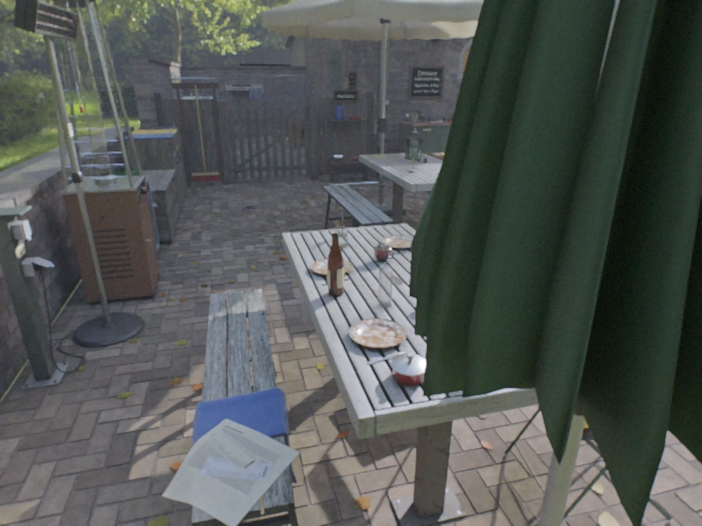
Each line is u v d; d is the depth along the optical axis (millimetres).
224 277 3982
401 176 4171
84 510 1842
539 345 704
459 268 756
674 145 562
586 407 757
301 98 13302
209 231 5163
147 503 1874
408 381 1335
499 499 1893
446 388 836
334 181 7630
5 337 2575
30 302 2456
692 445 641
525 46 652
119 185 3347
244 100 12936
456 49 7601
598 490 1931
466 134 767
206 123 7057
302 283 2020
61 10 2475
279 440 1580
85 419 2329
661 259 570
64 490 1931
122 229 3349
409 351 1514
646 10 519
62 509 1847
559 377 607
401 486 1957
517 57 656
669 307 549
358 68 8203
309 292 1926
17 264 2365
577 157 626
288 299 3595
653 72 617
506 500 1889
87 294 3449
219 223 5443
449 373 825
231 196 6674
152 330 3147
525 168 624
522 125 610
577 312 577
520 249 654
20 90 12626
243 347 2122
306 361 2809
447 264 756
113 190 3234
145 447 2155
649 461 568
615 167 541
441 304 778
